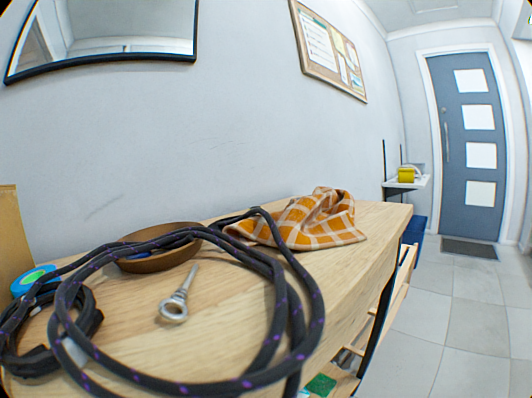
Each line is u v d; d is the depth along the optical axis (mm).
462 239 1364
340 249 196
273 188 526
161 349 81
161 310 101
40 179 169
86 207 240
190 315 115
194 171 380
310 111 609
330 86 689
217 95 393
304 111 589
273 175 522
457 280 883
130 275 167
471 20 566
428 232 1699
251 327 104
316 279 149
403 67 1491
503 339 272
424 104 1458
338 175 748
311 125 616
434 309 754
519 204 761
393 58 1536
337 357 682
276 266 148
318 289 124
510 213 857
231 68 405
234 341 92
